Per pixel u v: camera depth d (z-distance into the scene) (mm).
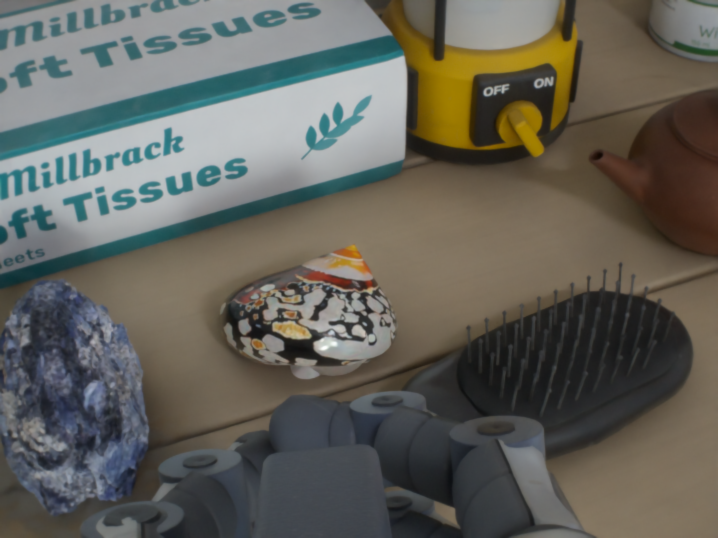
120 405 394
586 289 471
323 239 497
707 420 418
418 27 506
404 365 443
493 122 505
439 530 215
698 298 465
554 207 510
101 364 400
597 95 575
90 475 386
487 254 488
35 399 379
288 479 123
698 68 594
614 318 429
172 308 467
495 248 490
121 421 387
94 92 461
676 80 585
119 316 464
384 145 510
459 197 516
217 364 444
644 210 480
